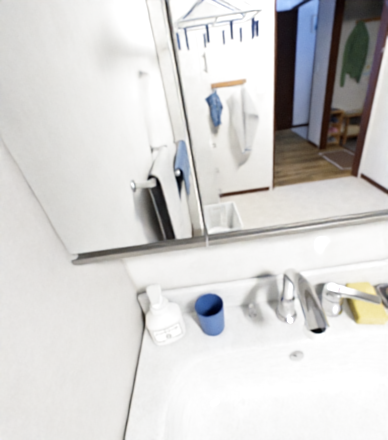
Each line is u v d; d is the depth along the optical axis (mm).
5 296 261
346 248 607
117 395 469
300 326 593
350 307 611
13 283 273
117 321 514
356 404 573
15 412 253
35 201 326
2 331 251
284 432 549
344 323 585
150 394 510
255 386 614
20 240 292
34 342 290
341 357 596
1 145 284
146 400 502
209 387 600
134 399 506
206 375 585
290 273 500
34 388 281
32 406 274
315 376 613
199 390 589
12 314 266
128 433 459
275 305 652
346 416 558
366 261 636
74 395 347
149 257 582
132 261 585
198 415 576
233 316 641
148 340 614
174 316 572
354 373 609
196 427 558
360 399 579
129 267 595
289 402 591
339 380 608
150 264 594
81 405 359
